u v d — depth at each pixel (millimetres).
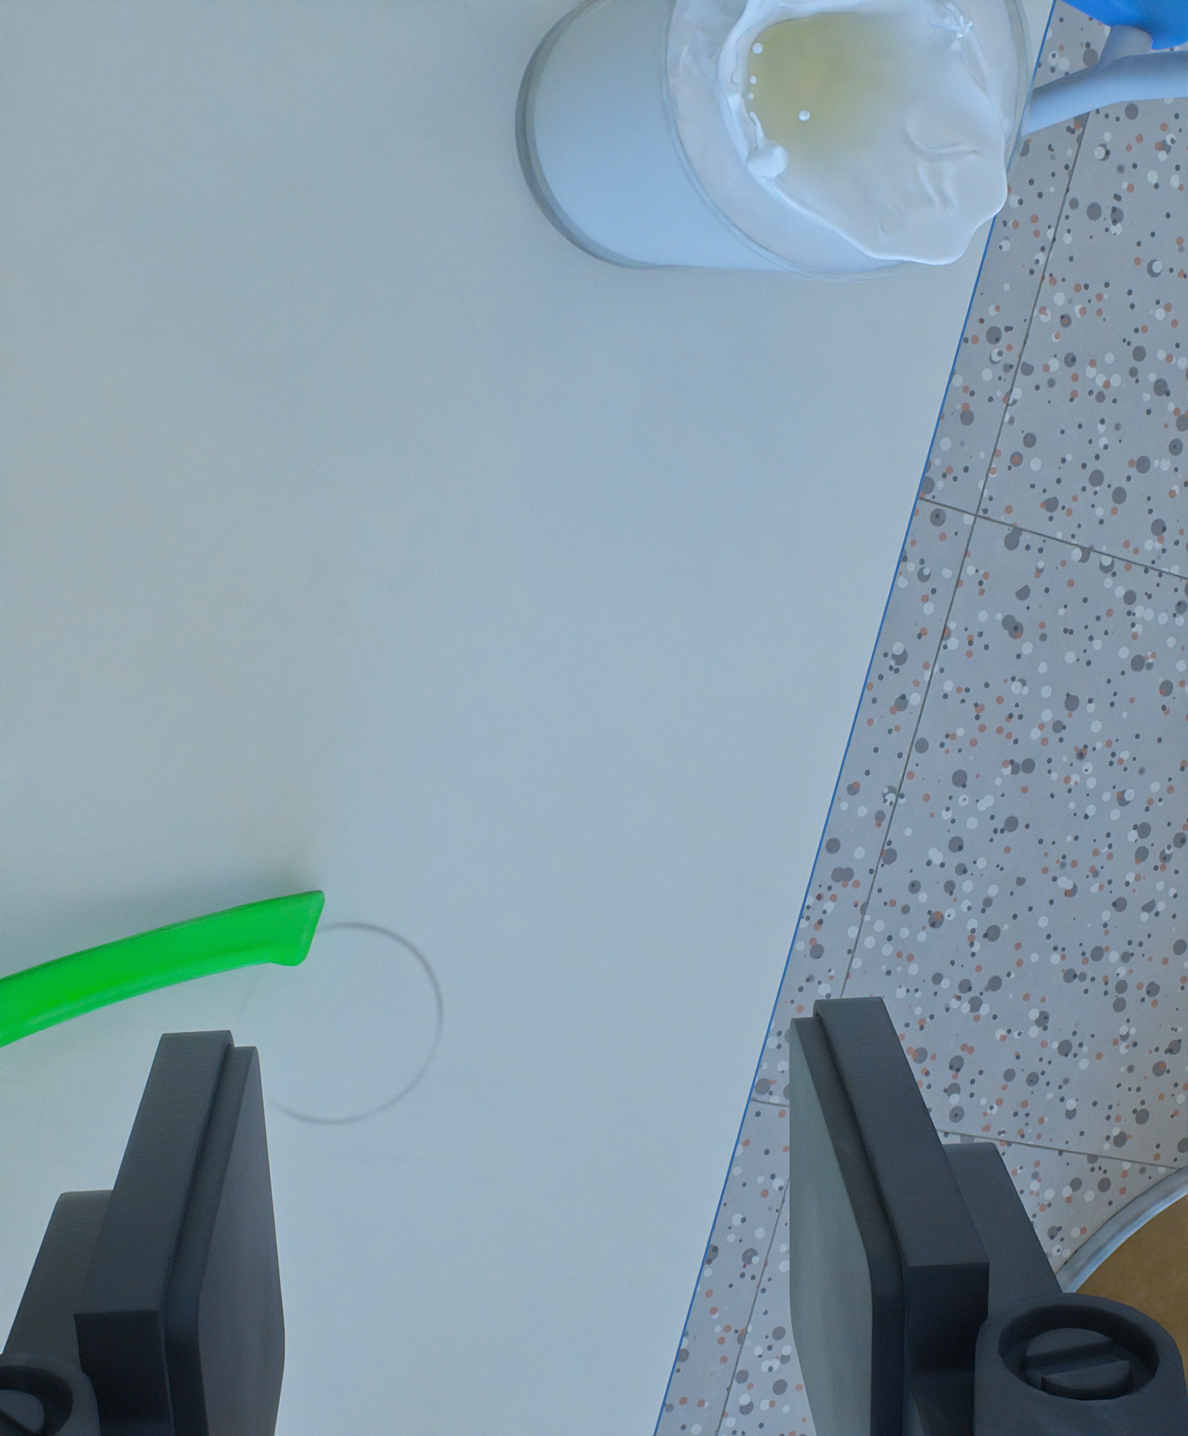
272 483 519
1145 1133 1454
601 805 565
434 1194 567
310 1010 545
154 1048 532
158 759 520
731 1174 1340
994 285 1302
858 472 576
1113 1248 1439
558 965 569
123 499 507
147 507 509
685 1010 585
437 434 532
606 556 554
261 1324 157
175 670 518
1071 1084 1424
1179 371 1361
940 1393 128
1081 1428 116
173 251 501
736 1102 596
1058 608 1358
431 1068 560
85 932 521
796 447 568
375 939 549
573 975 571
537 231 532
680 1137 591
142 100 493
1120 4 875
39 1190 528
